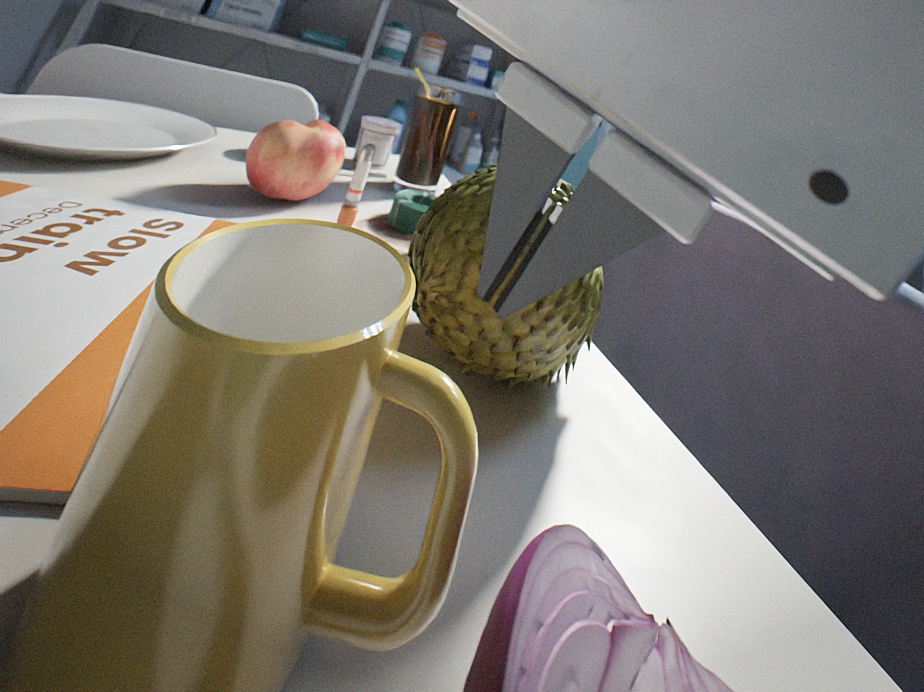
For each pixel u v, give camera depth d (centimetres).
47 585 9.0
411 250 23.9
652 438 22.0
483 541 14.9
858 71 7.4
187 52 151.9
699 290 50.5
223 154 48.0
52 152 34.3
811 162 7.5
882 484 33.0
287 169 37.5
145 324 10.3
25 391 15.5
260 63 163.0
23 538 11.8
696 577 15.6
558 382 24.4
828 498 34.1
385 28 158.3
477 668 8.5
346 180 50.4
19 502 12.6
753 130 7.9
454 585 13.4
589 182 9.9
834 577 32.3
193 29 153.4
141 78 58.6
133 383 9.8
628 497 18.2
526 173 10.7
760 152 7.8
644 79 8.8
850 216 7.2
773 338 42.8
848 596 31.8
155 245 26.6
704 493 19.4
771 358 42.3
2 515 12.2
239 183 40.9
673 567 15.7
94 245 25.0
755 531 18.1
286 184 37.5
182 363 9.5
